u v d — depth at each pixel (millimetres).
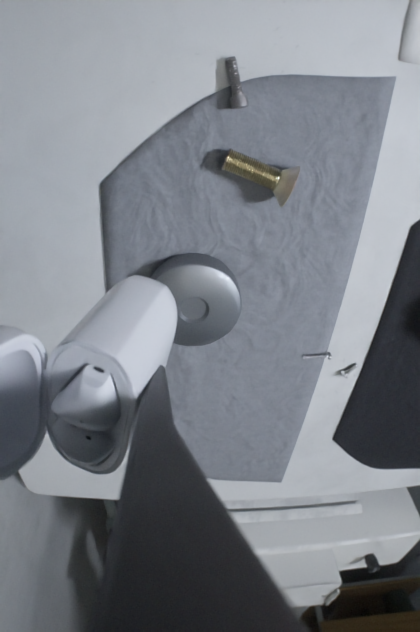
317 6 199
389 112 236
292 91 227
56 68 213
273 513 524
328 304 323
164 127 238
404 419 422
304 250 293
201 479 52
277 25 205
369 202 274
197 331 302
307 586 446
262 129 241
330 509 530
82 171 253
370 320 338
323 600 491
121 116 234
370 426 424
